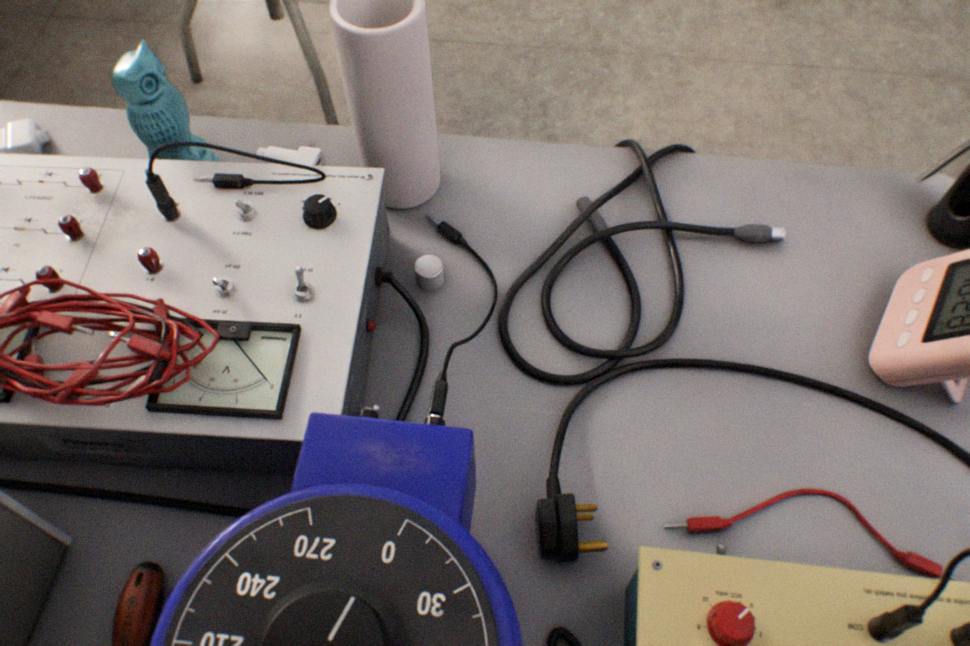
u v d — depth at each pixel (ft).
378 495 1.269
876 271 2.089
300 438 1.599
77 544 1.756
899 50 6.019
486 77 5.946
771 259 2.116
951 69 5.903
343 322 1.738
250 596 1.178
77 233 1.856
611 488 1.800
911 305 1.896
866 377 1.930
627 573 1.702
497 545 1.738
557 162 2.306
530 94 5.844
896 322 1.896
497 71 5.977
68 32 6.315
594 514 1.769
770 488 1.792
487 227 2.189
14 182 1.967
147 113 1.973
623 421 1.884
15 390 1.615
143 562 1.669
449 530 1.238
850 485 1.791
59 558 1.708
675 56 6.026
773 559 1.710
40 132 2.347
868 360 1.954
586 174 2.281
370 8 1.886
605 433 1.869
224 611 1.167
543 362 1.969
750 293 2.062
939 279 1.883
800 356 1.964
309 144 2.362
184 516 1.785
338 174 1.958
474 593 1.174
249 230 1.874
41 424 1.628
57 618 1.675
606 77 5.922
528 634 1.642
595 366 1.961
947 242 2.110
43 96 5.942
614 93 5.833
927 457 1.822
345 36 1.751
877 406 1.871
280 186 1.942
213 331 1.697
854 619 1.378
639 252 2.136
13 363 1.614
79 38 6.274
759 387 1.922
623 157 2.311
